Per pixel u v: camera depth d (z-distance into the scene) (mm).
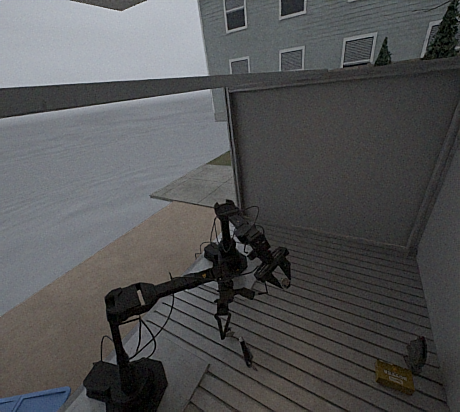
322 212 1422
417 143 1022
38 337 1974
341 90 1061
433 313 884
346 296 1041
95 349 1821
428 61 853
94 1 2405
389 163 1113
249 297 738
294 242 1420
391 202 1197
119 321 584
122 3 2546
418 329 878
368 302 1002
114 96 190
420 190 1107
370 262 1208
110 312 572
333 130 1161
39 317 2161
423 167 1055
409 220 1198
